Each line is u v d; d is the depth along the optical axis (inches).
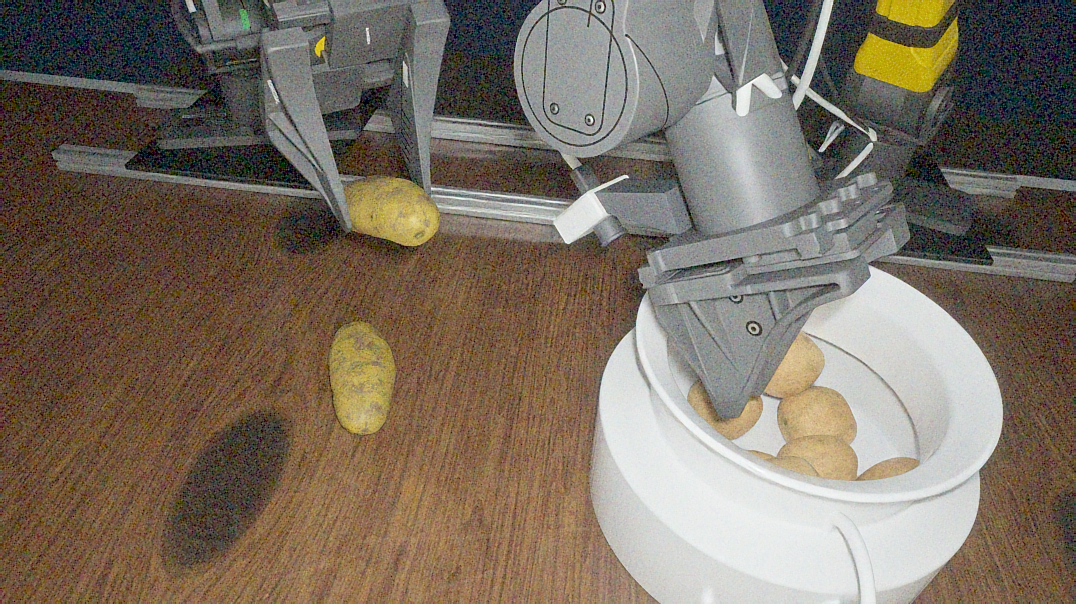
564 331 22.56
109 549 16.32
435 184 28.67
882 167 25.86
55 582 15.68
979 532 17.80
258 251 24.84
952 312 24.23
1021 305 24.71
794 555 13.70
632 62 9.13
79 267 23.72
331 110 17.52
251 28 24.98
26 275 23.28
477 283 24.13
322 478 18.03
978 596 16.52
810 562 13.63
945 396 15.09
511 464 18.64
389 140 31.17
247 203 27.01
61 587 15.60
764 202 11.70
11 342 21.01
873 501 12.28
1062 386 21.82
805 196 11.84
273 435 18.96
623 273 24.94
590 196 14.55
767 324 12.80
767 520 14.10
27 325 21.57
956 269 25.98
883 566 13.68
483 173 29.49
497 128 30.86
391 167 29.48
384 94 100.01
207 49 14.92
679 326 13.96
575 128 10.18
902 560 13.79
